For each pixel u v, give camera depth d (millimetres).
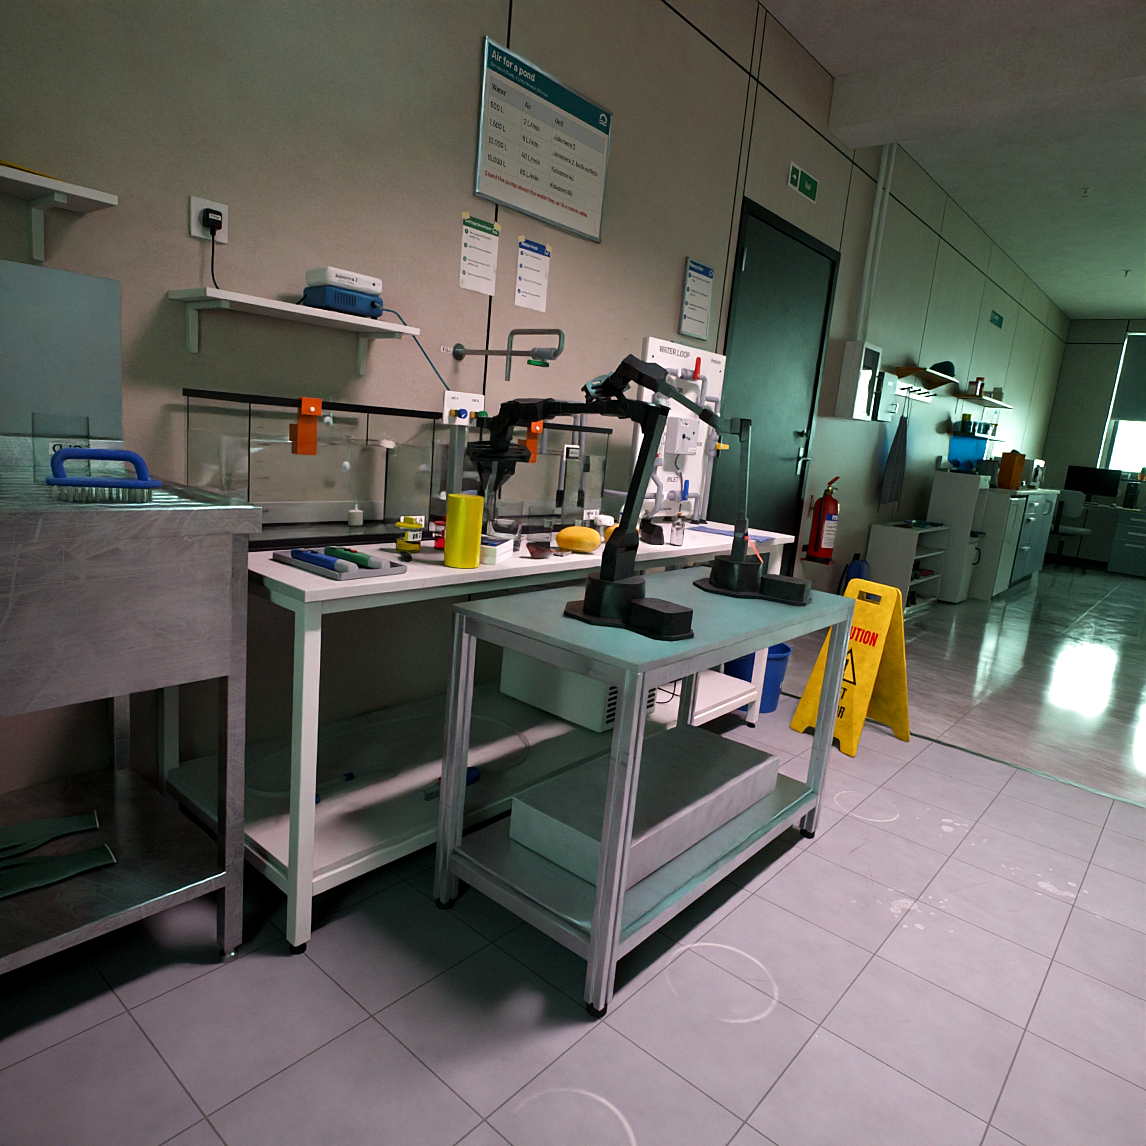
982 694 3731
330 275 1862
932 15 3228
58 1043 1293
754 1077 1357
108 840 1531
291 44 1846
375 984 1491
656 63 2837
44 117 1520
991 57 3410
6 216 1505
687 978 1588
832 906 1886
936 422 6175
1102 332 9193
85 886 1386
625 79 2730
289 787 1867
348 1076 1282
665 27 2837
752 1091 1327
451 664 1632
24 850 1466
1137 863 2238
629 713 1340
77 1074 1239
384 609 2378
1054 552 9702
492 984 1520
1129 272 6972
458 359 2399
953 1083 1385
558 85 2487
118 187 1636
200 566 1300
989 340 6876
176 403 1806
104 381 1679
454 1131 1202
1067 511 8715
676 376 2743
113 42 1581
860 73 3772
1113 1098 1385
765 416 3996
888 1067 1407
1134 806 2624
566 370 2789
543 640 1456
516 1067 1331
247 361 1913
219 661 1357
